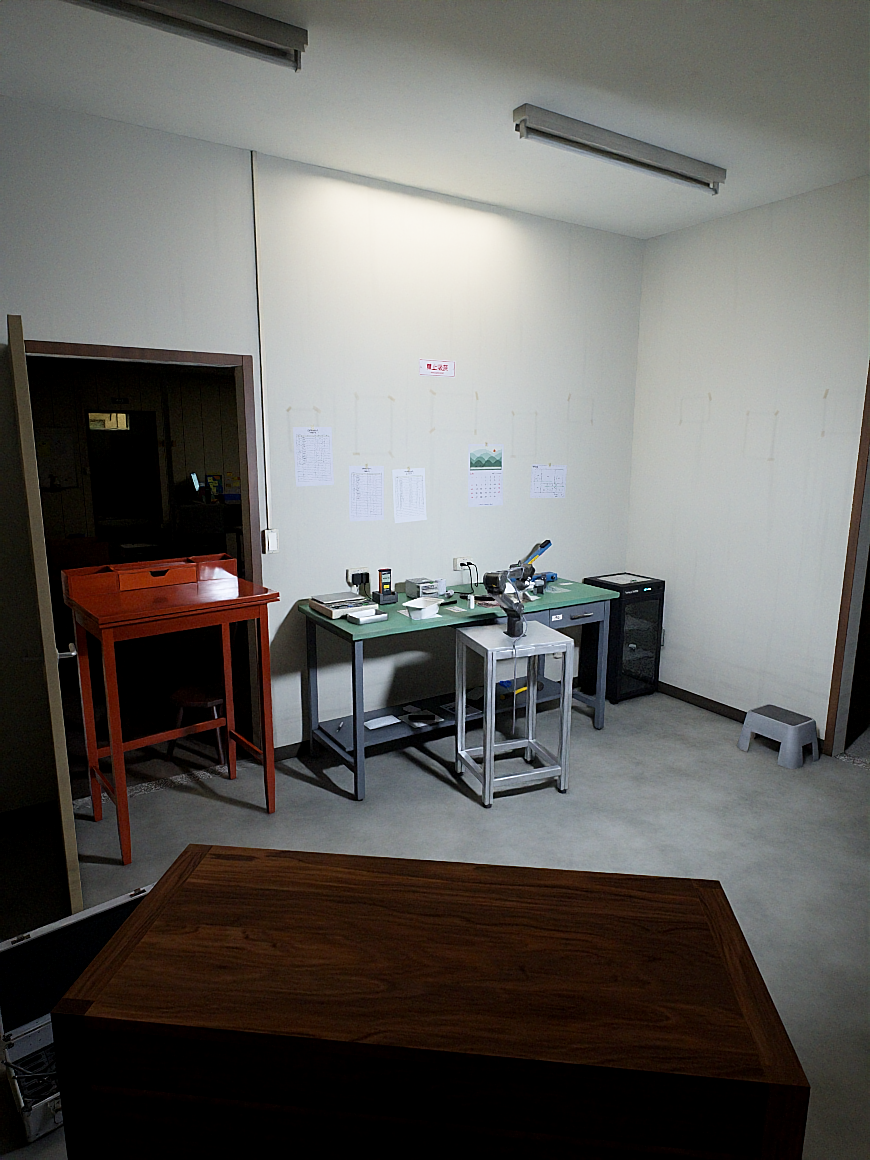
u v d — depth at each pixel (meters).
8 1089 1.898
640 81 2.589
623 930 1.398
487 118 2.897
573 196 3.823
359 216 3.571
